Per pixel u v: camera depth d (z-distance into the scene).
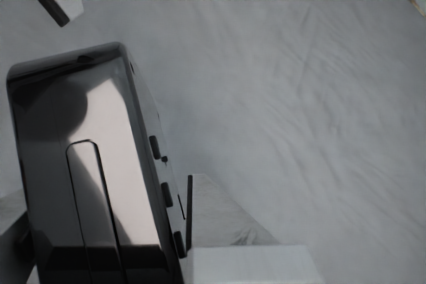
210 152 0.337
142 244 0.073
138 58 0.361
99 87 0.081
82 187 0.074
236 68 0.387
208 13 0.410
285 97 0.387
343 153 0.376
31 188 0.075
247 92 0.377
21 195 0.086
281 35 0.425
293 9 0.449
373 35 0.467
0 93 0.310
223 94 0.369
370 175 0.373
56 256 0.072
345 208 0.349
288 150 0.360
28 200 0.074
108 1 0.381
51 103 0.079
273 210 0.329
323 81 0.411
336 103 0.402
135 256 0.073
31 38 0.339
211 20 0.406
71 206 0.074
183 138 0.336
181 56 0.375
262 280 0.054
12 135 0.298
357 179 0.367
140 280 0.072
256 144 0.354
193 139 0.339
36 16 0.351
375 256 0.336
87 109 0.079
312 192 0.347
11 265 0.072
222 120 0.355
